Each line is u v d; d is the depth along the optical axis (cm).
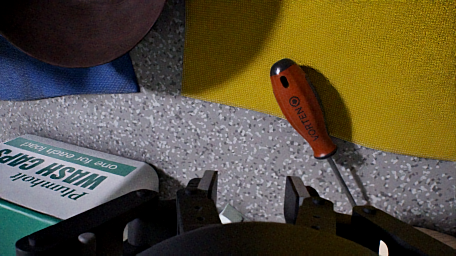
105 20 27.4
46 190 26.5
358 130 25.7
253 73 26.6
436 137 24.3
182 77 28.5
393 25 22.6
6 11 26.5
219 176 31.2
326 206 14.0
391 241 11.8
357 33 23.5
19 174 28.1
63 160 31.1
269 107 27.2
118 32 26.1
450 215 26.1
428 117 23.9
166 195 33.9
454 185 25.2
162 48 28.3
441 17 21.6
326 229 10.6
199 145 30.6
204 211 11.4
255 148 29.0
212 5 25.7
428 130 24.3
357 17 23.1
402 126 24.7
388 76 23.8
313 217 11.5
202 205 11.9
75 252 10.3
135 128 32.1
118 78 30.5
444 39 21.9
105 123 32.9
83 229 10.8
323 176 28.1
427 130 24.3
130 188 28.8
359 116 25.4
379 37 23.1
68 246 10.1
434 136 24.3
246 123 28.4
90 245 10.3
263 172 29.6
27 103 35.0
